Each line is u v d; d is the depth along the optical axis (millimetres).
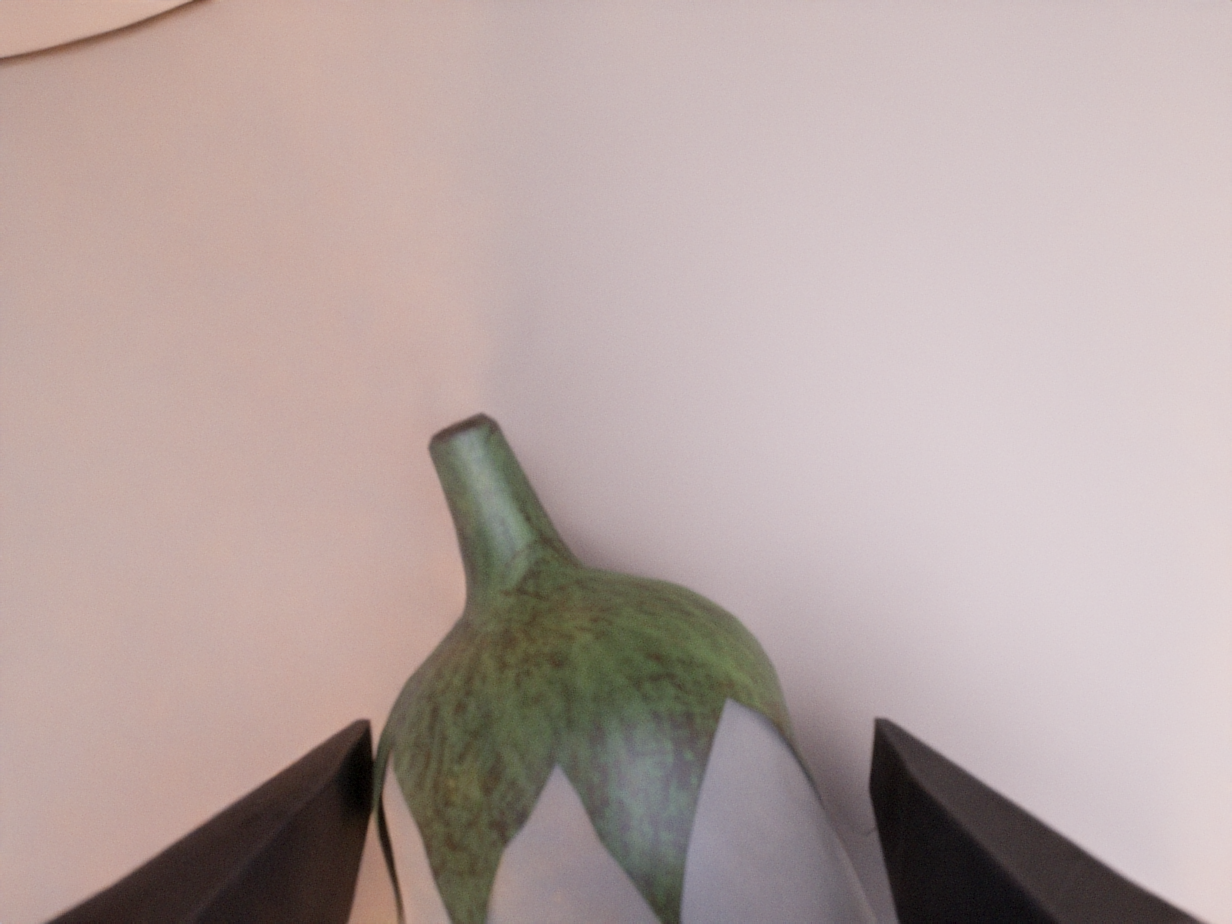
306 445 155
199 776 151
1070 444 151
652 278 155
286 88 159
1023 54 156
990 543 150
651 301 155
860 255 154
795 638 150
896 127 156
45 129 160
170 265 158
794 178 155
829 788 148
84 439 156
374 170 158
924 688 148
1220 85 154
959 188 154
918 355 153
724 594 151
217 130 159
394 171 158
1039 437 151
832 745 148
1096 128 155
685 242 155
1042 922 81
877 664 149
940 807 99
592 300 155
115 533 154
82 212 159
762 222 155
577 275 155
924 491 151
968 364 152
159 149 159
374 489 154
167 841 150
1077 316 152
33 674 153
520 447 153
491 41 159
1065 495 150
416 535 153
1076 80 155
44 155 160
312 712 151
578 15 159
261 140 159
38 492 155
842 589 150
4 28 150
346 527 153
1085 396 151
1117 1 156
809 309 154
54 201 159
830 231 155
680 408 153
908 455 151
